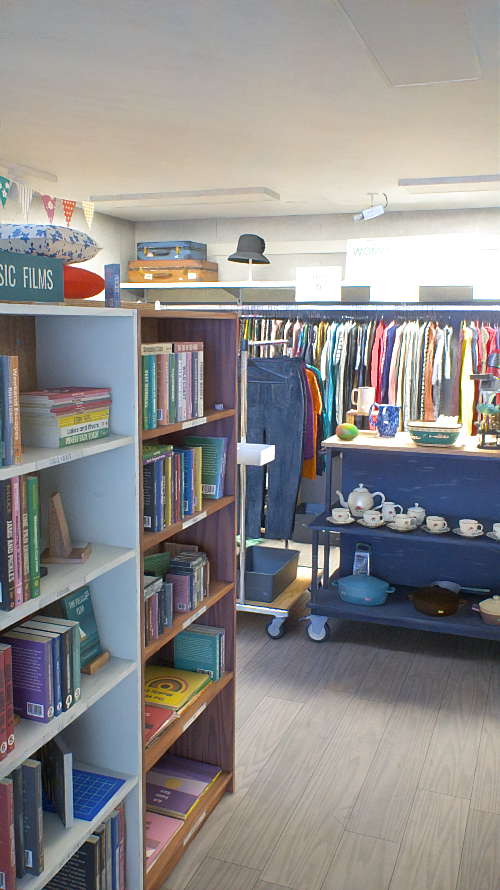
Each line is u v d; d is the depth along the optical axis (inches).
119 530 77.22
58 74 103.97
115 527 77.34
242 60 97.75
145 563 96.28
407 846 96.57
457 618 148.15
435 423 158.83
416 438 152.85
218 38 90.29
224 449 99.40
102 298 238.70
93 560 72.91
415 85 102.24
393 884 89.98
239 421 170.09
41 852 65.78
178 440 102.91
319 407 171.01
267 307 224.18
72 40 91.37
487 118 123.94
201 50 94.31
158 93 112.15
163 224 250.86
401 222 225.28
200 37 90.02
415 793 107.52
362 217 195.91
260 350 221.27
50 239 89.02
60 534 71.90
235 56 96.31
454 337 223.46
